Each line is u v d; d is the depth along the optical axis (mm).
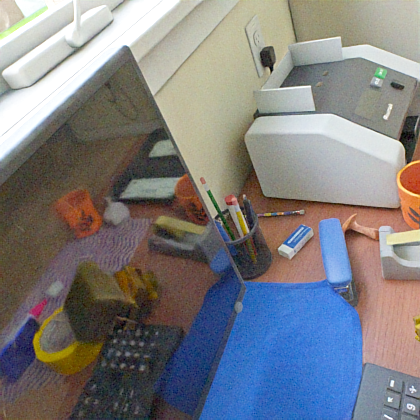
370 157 597
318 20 1015
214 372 433
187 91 665
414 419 420
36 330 237
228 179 801
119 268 298
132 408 314
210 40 717
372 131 617
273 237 709
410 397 438
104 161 283
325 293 583
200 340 405
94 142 275
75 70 478
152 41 509
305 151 649
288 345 550
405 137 750
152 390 336
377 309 543
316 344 537
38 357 238
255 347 566
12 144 228
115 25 584
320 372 508
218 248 435
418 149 740
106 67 285
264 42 899
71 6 596
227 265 455
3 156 220
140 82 316
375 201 654
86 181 269
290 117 666
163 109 613
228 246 618
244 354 564
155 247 337
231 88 791
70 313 259
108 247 288
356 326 532
